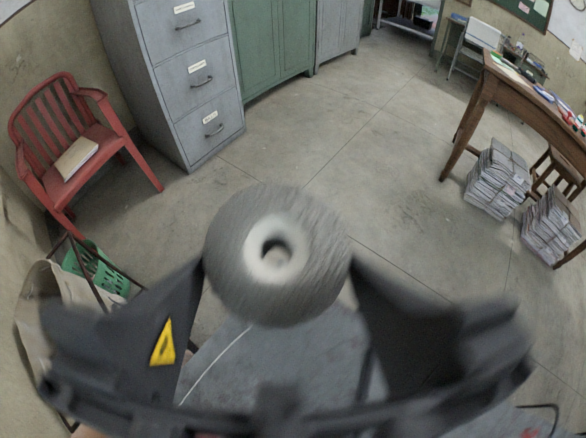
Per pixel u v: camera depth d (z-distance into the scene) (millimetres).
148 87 862
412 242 1054
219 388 153
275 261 1026
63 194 722
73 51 715
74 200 1231
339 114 1589
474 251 1008
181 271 100
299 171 1295
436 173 1289
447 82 2078
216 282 105
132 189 1274
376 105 1671
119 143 884
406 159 1347
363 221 1121
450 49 2258
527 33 1214
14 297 371
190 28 771
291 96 1730
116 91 1125
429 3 2244
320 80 1888
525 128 1742
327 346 171
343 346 171
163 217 1159
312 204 112
